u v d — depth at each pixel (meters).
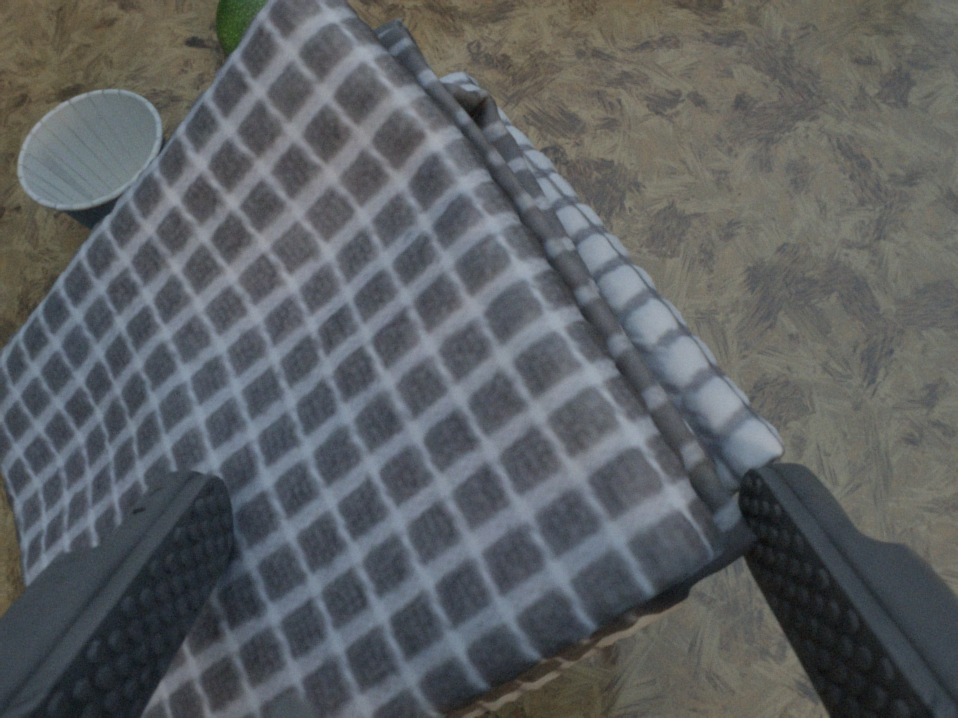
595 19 0.436
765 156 0.385
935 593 0.087
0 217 0.410
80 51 0.461
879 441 0.318
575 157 0.394
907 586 0.088
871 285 0.349
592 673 0.289
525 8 0.444
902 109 0.391
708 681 0.284
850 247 0.358
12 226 0.406
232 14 0.382
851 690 0.087
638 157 0.391
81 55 0.460
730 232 0.367
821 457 0.317
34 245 0.399
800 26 0.421
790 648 0.287
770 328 0.344
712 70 0.412
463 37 0.438
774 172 0.380
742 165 0.384
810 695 0.279
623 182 0.385
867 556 0.094
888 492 0.308
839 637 0.090
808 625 0.098
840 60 0.408
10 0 0.489
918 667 0.076
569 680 0.288
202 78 0.442
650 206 0.377
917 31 0.413
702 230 0.369
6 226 0.407
